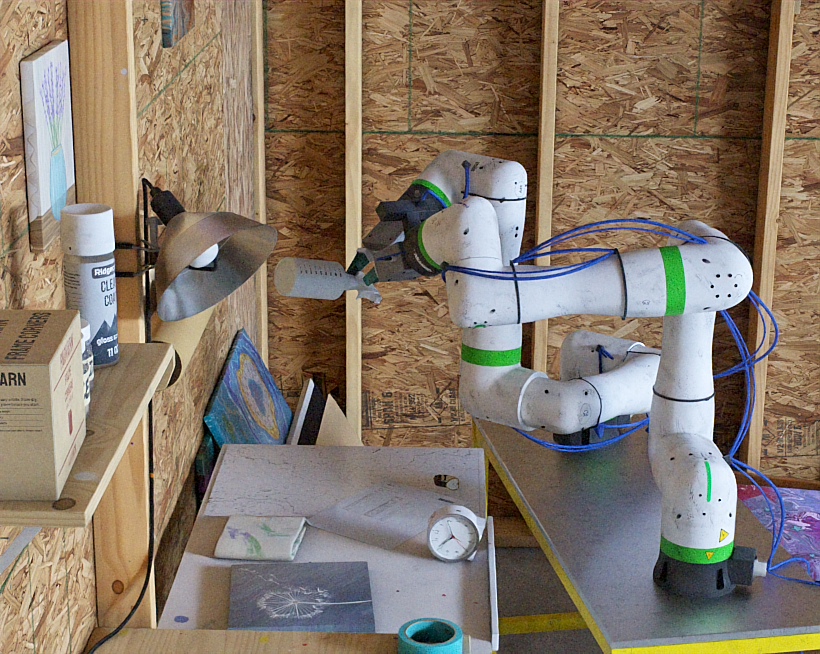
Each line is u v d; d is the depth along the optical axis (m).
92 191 2.538
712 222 4.983
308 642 2.683
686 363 3.247
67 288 2.158
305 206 4.999
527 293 2.992
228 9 4.227
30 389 1.740
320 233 5.022
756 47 4.828
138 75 3.034
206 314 3.017
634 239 5.004
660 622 3.066
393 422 5.193
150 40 3.148
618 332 5.090
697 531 3.132
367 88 4.890
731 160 4.926
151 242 2.573
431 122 4.915
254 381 4.376
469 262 3.003
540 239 4.866
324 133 4.932
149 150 3.157
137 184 2.558
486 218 3.031
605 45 4.836
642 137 4.913
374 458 3.736
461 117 4.908
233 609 3.011
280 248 5.039
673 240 3.195
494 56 4.854
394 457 3.743
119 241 2.560
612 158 4.933
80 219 2.120
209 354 3.994
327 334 5.115
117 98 2.496
